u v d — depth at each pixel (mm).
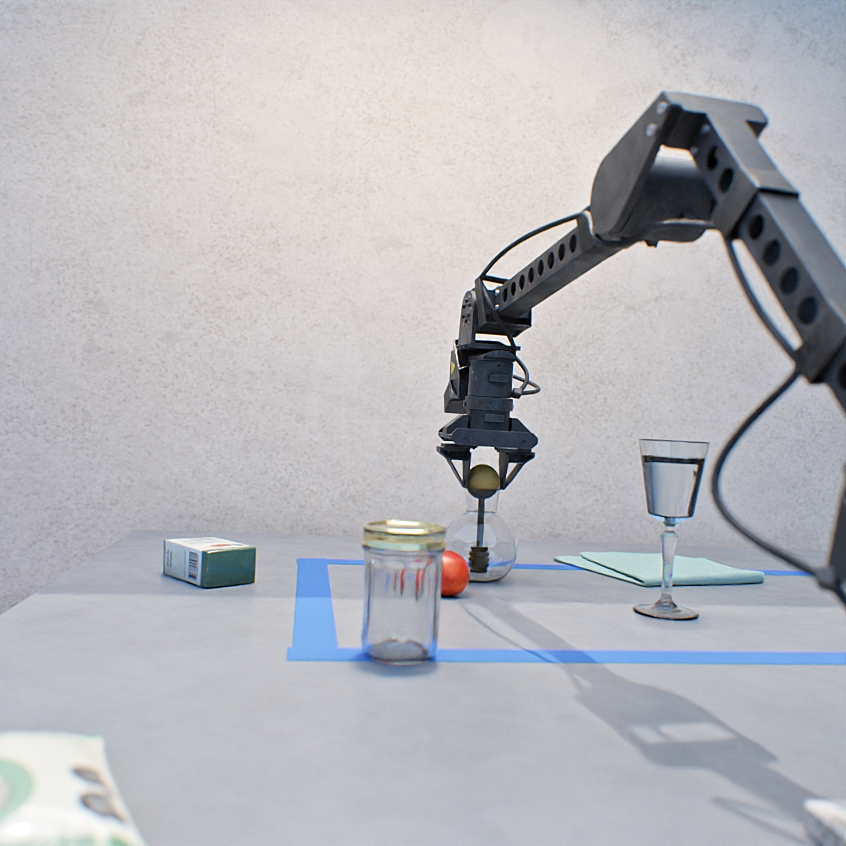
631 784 485
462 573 975
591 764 511
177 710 569
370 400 1522
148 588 949
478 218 1547
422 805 446
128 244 1461
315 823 421
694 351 1608
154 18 1464
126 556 1145
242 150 1487
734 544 1623
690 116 618
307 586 1001
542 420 1567
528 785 477
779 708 635
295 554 1229
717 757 532
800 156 1636
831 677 725
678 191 683
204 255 1479
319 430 1509
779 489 1635
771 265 557
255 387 1493
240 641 748
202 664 675
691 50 1603
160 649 711
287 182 1498
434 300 1537
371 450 1523
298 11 1499
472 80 1544
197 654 702
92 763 405
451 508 1544
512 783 479
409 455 1533
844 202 1650
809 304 536
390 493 1528
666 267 1599
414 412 1533
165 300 1470
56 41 1441
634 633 848
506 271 1555
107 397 1458
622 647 791
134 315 1463
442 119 1536
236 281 1487
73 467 1451
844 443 1653
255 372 1493
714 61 1609
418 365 1534
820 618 963
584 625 872
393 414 1528
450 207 1540
